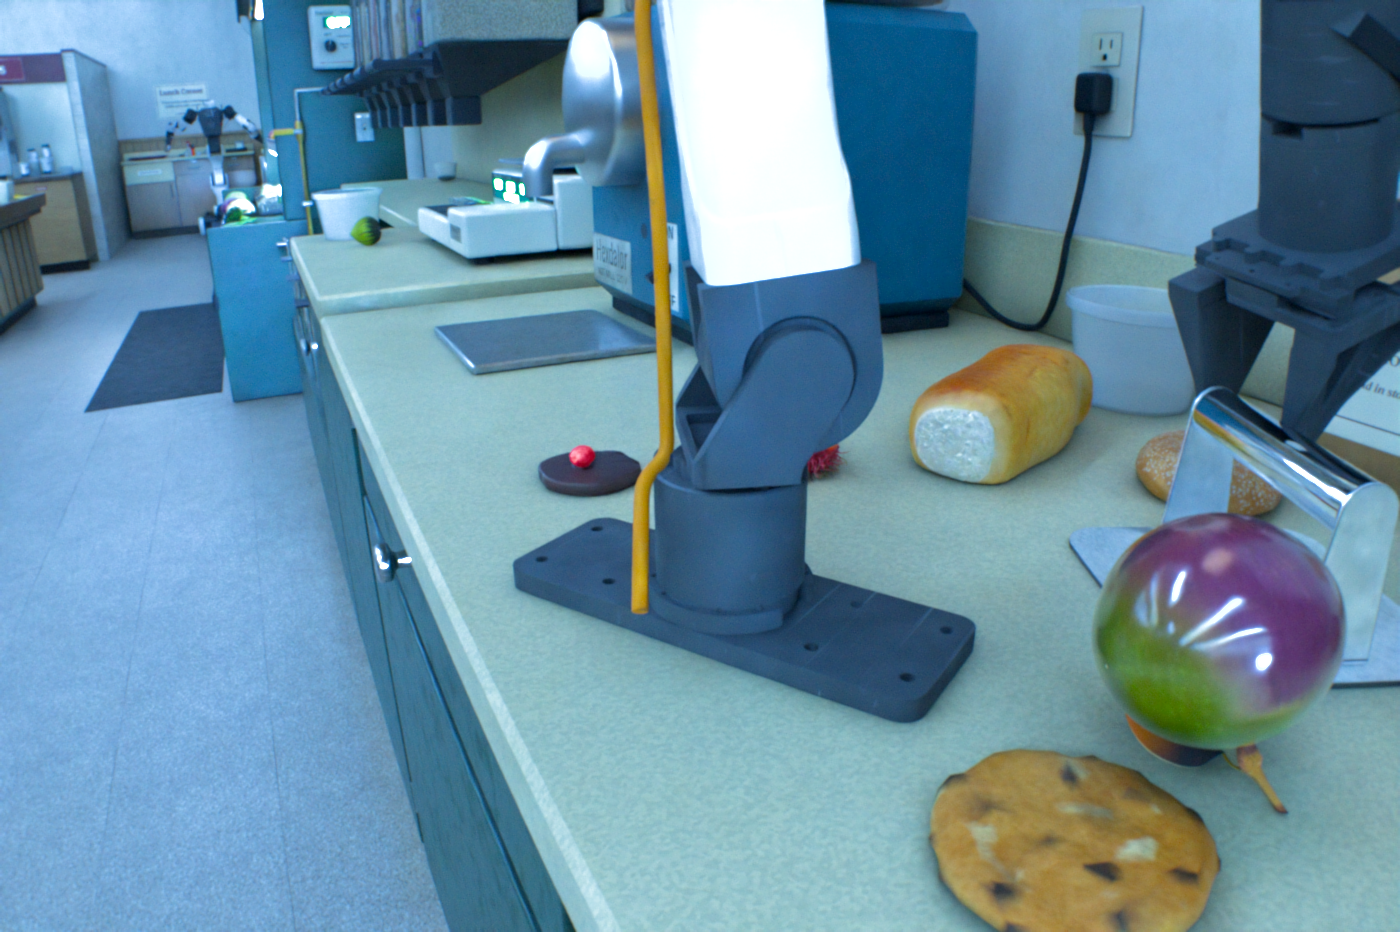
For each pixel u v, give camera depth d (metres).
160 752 1.717
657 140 0.347
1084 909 0.233
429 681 0.760
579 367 0.798
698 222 0.324
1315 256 0.371
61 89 8.037
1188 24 0.720
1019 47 0.895
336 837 1.523
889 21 0.786
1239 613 0.252
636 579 0.354
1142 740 0.318
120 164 9.956
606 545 0.451
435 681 0.745
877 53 0.789
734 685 0.360
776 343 0.325
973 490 0.539
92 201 8.500
